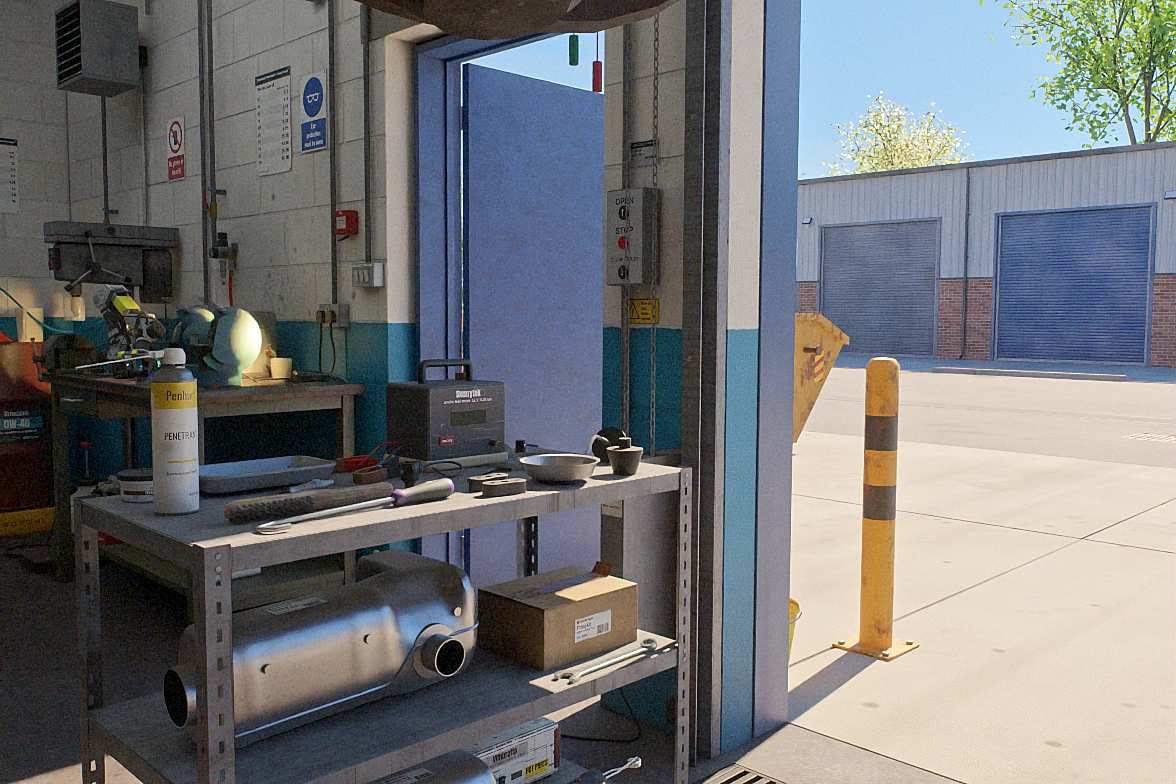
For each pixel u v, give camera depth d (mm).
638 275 2667
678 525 2043
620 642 2022
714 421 2549
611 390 2859
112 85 4865
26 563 4500
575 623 1926
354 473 1817
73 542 4303
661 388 2725
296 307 4105
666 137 2672
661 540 2567
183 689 1544
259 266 4315
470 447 2016
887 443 3403
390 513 1554
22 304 5791
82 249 4529
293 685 1546
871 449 3424
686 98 2482
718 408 2553
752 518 2684
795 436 8617
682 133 2633
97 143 5586
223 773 1455
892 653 3409
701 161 2458
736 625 2658
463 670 1830
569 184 4126
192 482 1540
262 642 1516
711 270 2533
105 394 3795
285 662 1535
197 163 4699
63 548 4269
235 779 1350
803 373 8653
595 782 2129
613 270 2731
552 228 4071
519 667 1898
